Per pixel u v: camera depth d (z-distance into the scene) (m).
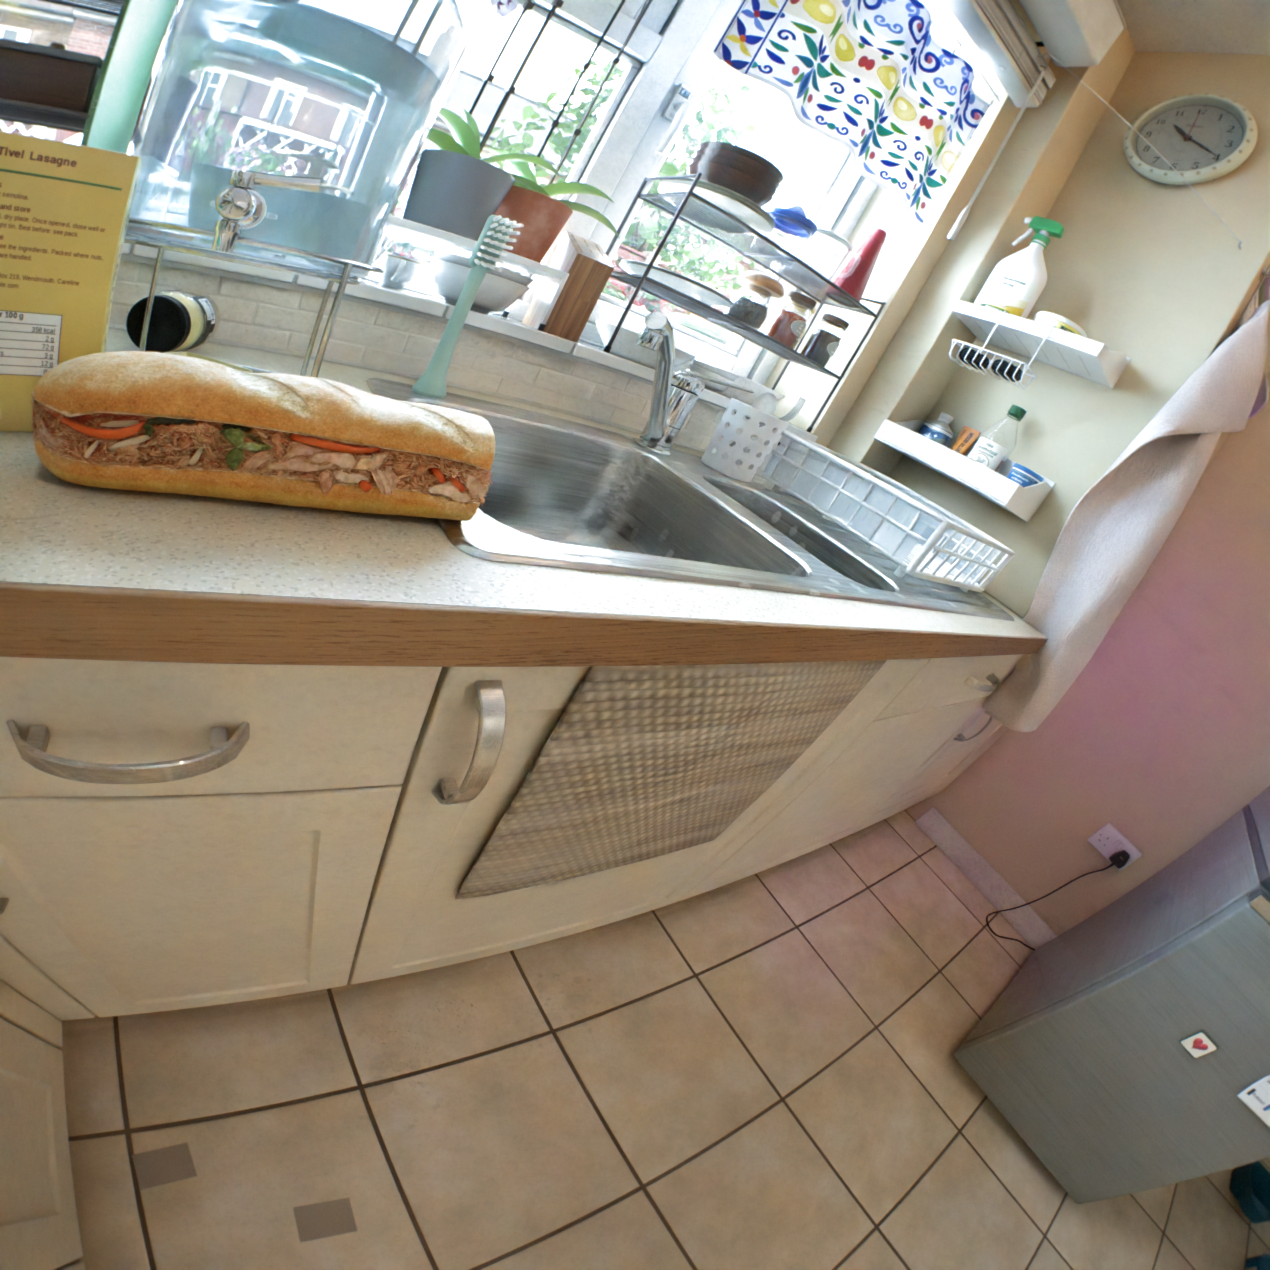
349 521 0.296
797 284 1.084
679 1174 0.612
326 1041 0.647
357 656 0.252
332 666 0.273
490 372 0.763
